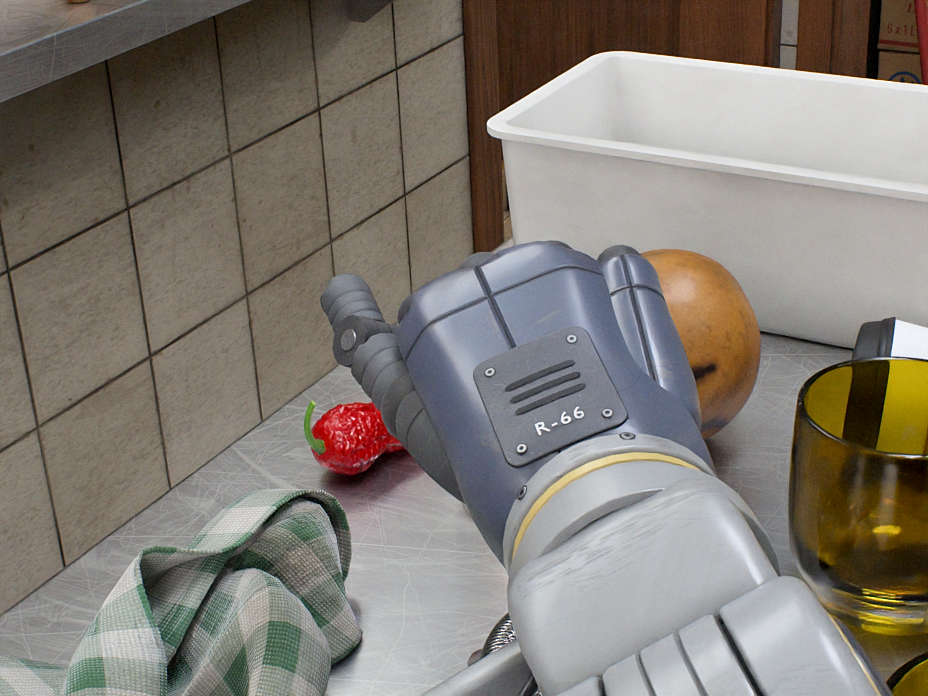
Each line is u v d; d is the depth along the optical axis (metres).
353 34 1.707
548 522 0.382
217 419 1.630
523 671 0.383
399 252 1.873
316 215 1.712
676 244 0.832
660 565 0.360
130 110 1.430
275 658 0.541
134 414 1.515
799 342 0.822
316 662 0.554
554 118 0.909
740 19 2.783
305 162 1.676
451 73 1.897
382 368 0.495
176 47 1.467
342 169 1.738
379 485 0.718
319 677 0.554
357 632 0.616
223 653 0.551
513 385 0.438
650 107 0.960
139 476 1.539
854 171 0.909
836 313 0.802
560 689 0.354
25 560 1.424
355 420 0.712
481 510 0.427
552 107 0.905
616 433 0.418
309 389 0.803
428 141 1.882
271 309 1.674
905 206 0.757
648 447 0.400
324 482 0.723
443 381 0.453
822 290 0.800
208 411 1.614
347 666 0.604
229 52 1.534
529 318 0.453
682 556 0.359
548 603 0.365
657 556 0.361
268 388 1.697
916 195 0.744
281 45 1.602
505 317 0.456
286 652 0.545
